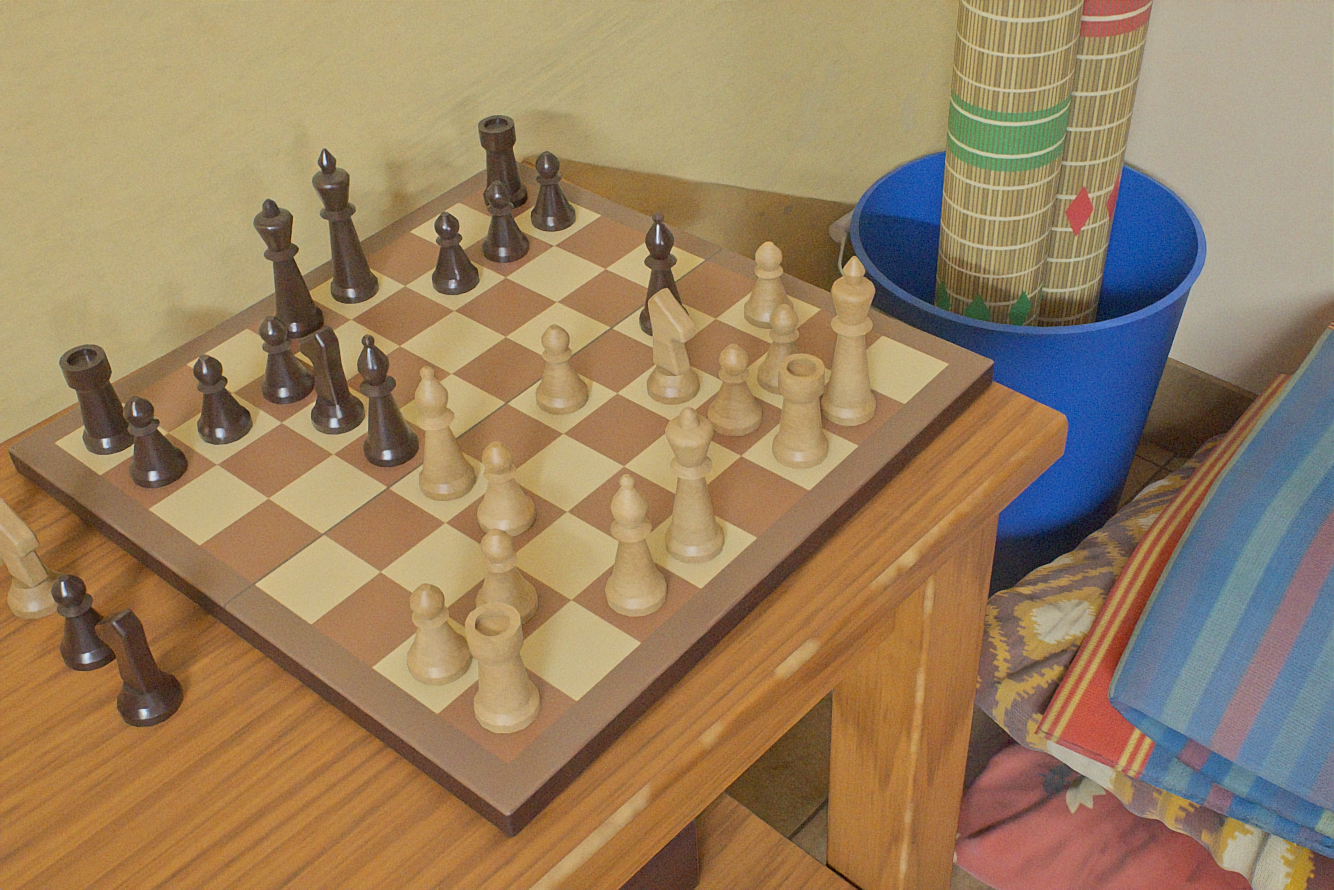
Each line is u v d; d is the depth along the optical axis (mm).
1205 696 792
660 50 893
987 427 644
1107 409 1024
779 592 576
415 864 492
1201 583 825
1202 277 1208
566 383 637
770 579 569
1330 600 811
